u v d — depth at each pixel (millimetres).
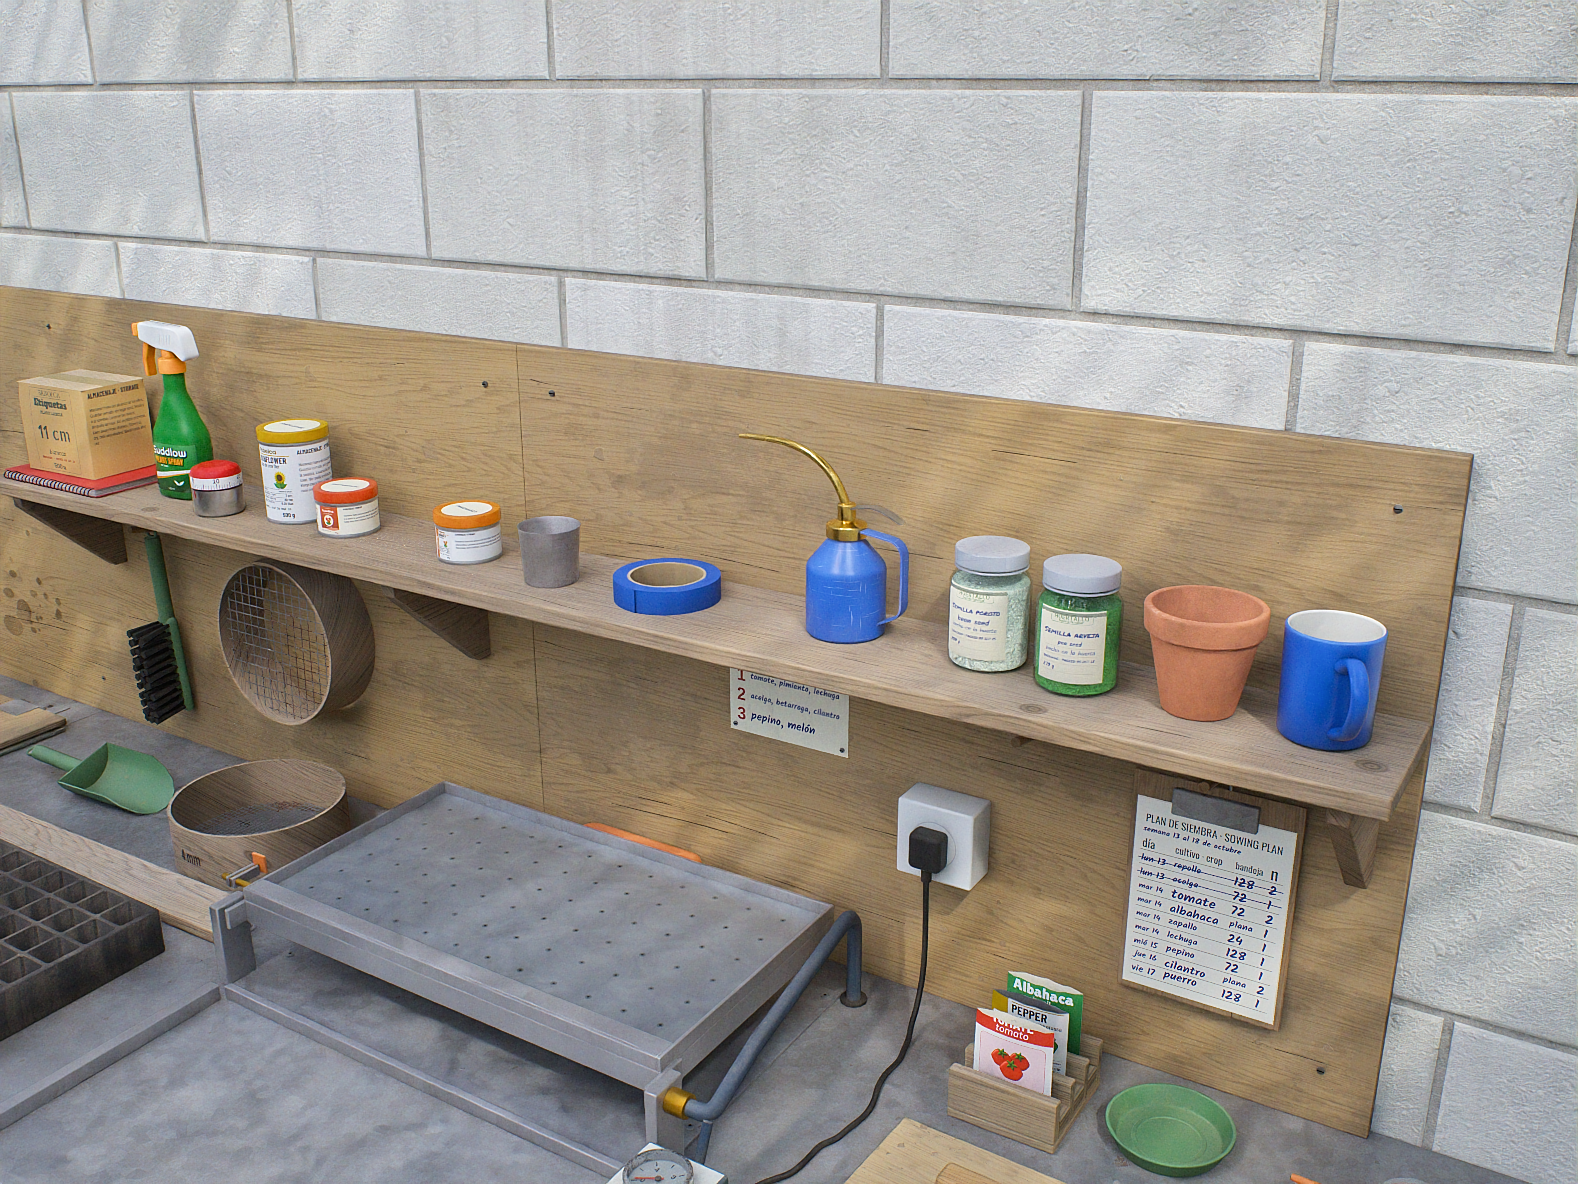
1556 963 1285
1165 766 1223
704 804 1734
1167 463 1326
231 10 1821
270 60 1809
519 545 1748
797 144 1460
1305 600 1293
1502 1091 1343
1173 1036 1485
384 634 1952
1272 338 1274
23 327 2198
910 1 1358
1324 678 1189
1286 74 1206
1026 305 1382
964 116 1361
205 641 2169
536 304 1690
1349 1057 1389
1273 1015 1404
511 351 1699
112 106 1988
